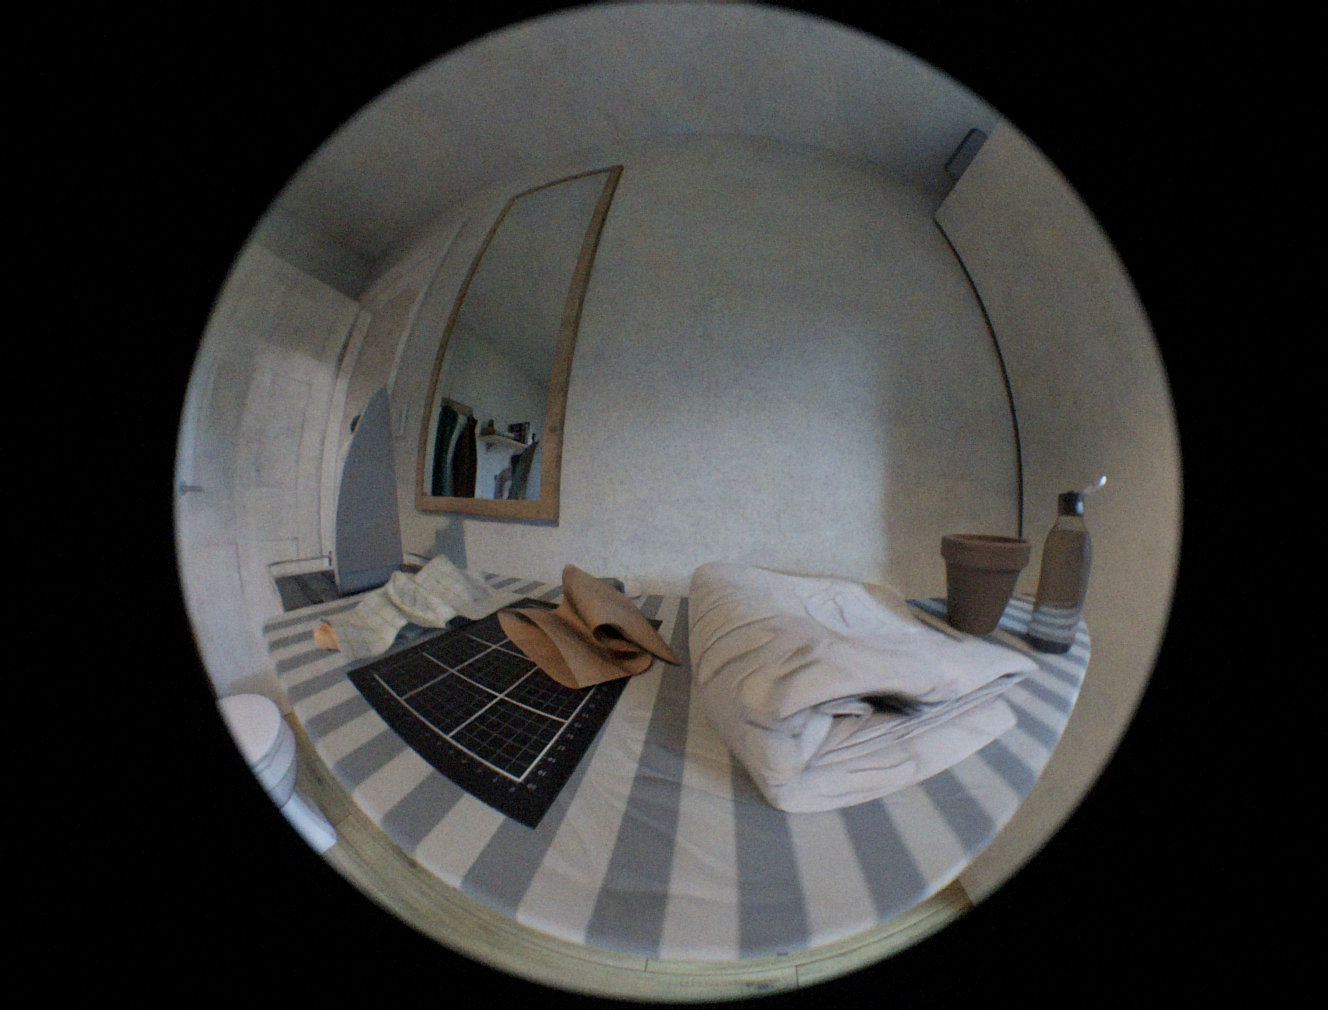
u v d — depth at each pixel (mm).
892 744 74
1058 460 223
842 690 67
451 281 498
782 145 415
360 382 850
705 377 431
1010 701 64
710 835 57
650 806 72
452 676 131
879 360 403
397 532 274
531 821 51
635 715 138
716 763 100
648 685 171
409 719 77
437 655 147
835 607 224
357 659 98
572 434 449
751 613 145
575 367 451
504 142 331
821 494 413
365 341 797
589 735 113
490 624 223
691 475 431
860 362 407
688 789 83
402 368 506
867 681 69
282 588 107
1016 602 187
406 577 198
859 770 68
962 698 74
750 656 98
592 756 100
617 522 440
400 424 488
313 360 434
